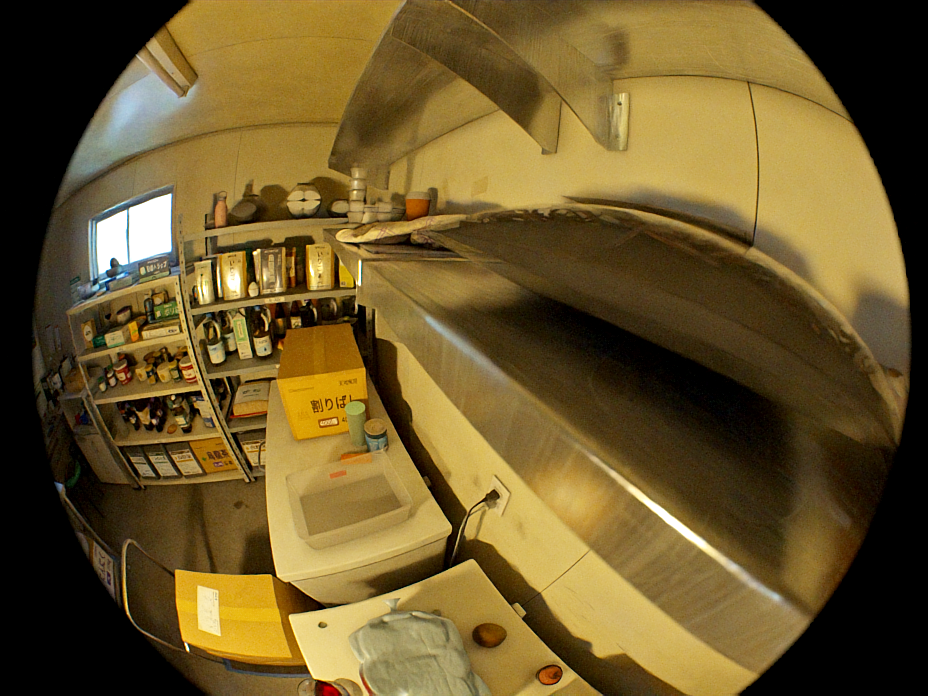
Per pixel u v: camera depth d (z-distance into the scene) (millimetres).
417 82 334
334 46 441
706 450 50
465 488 806
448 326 108
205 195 925
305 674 328
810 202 82
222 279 975
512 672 293
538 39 163
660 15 66
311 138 1176
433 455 1006
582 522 56
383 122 538
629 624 276
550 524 483
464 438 761
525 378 78
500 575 692
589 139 307
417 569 764
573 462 58
